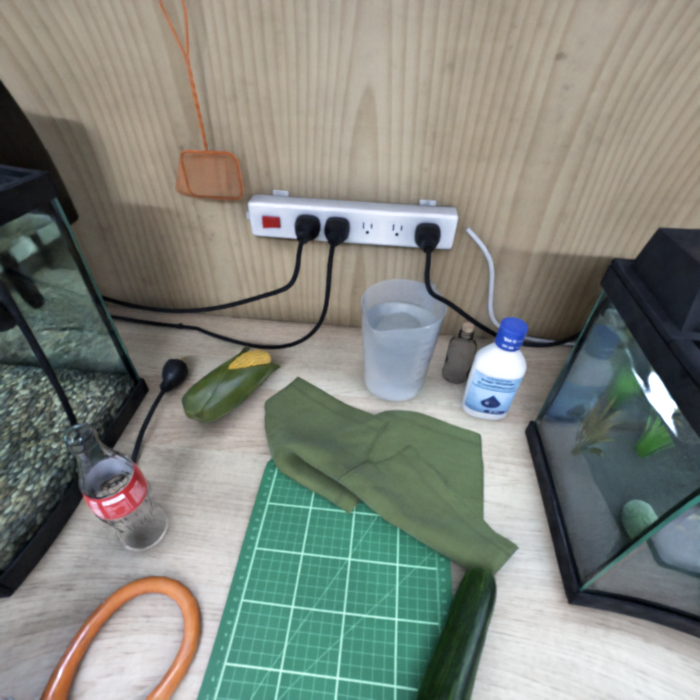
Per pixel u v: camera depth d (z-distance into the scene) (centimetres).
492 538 43.1
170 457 50.6
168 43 46.0
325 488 46.3
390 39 43.7
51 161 46.3
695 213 52.8
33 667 36.0
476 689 34.6
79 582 39.8
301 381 60.4
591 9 41.2
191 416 51.0
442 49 43.8
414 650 36.2
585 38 42.4
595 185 51.6
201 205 58.9
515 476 49.9
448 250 59.7
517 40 42.7
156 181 57.1
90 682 35.0
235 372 53.9
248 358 56.4
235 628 37.0
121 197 59.2
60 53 48.3
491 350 50.2
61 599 38.9
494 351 49.8
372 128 49.9
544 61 43.7
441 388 60.4
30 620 38.1
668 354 28.8
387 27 43.0
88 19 46.0
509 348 48.1
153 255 65.4
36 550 40.7
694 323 28.8
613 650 37.3
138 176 56.8
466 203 54.9
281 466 48.1
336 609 38.5
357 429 52.9
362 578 40.6
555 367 64.6
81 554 41.7
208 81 48.0
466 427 55.2
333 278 64.9
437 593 39.7
